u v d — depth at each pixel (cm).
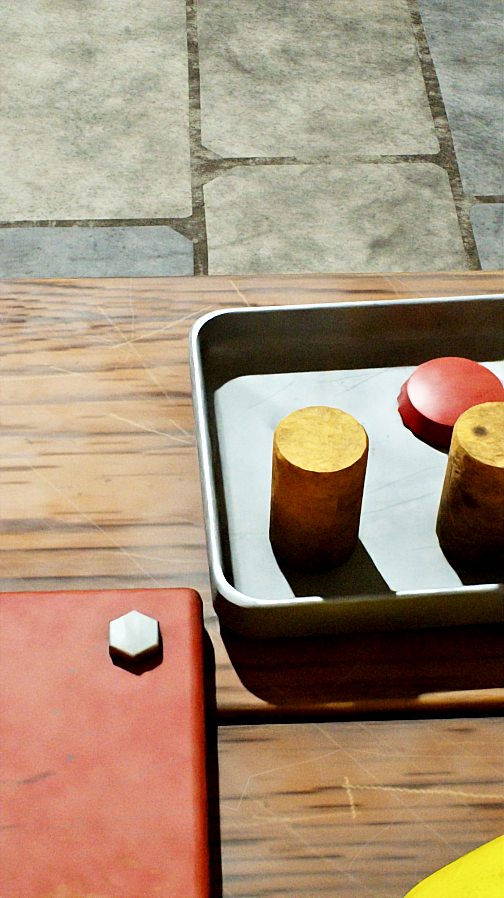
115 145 193.1
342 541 34.9
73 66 206.7
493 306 41.0
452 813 31.6
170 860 29.3
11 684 32.2
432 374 39.6
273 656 34.4
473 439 33.4
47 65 206.8
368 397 40.1
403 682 33.9
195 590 34.3
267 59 208.8
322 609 33.4
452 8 219.9
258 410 39.6
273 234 180.2
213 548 34.3
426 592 33.5
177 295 43.5
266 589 35.3
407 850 30.9
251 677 34.0
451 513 34.9
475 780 32.1
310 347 41.3
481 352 41.4
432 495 37.6
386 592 33.5
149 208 183.5
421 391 39.2
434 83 205.2
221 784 32.0
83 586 35.8
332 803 31.7
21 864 29.2
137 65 207.1
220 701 33.5
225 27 214.7
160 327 42.5
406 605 33.6
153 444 39.2
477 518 34.3
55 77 204.6
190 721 31.6
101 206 183.6
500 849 24.7
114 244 178.3
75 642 33.1
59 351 41.7
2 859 29.3
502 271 44.7
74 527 37.1
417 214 183.5
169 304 43.3
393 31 214.7
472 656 34.5
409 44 212.3
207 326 40.2
